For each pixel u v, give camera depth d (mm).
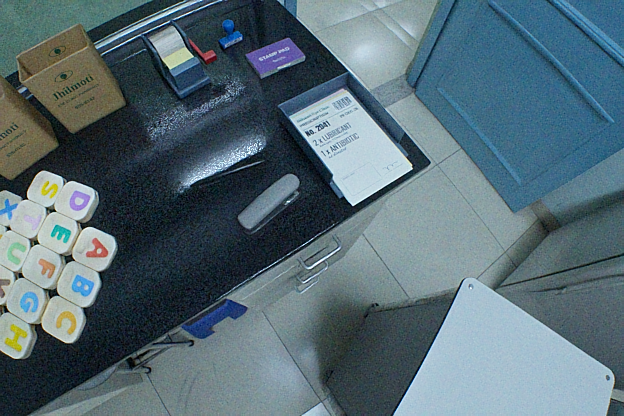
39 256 478
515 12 1015
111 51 656
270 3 725
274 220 537
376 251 1500
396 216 1563
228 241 522
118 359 451
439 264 1488
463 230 1551
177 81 579
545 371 526
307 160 577
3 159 495
